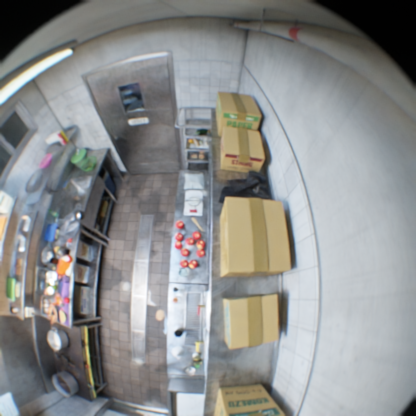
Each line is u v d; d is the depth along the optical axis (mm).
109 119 1563
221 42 696
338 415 130
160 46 730
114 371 1859
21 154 913
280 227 566
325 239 393
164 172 2755
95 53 617
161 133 1918
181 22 479
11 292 833
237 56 836
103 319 2102
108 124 1640
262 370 566
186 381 1175
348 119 213
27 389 600
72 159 1772
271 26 148
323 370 275
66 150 1700
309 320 417
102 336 2023
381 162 160
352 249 281
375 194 197
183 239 1607
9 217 794
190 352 1318
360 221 253
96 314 2117
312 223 455
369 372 128
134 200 2624
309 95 325
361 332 201
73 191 1963
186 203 1693
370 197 214
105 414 1251
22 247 1029
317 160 396
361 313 219
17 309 882
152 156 2355
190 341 1331
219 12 255
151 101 1408
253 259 535
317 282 412
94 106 1296
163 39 653
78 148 1936
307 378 324
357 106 163
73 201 1999
